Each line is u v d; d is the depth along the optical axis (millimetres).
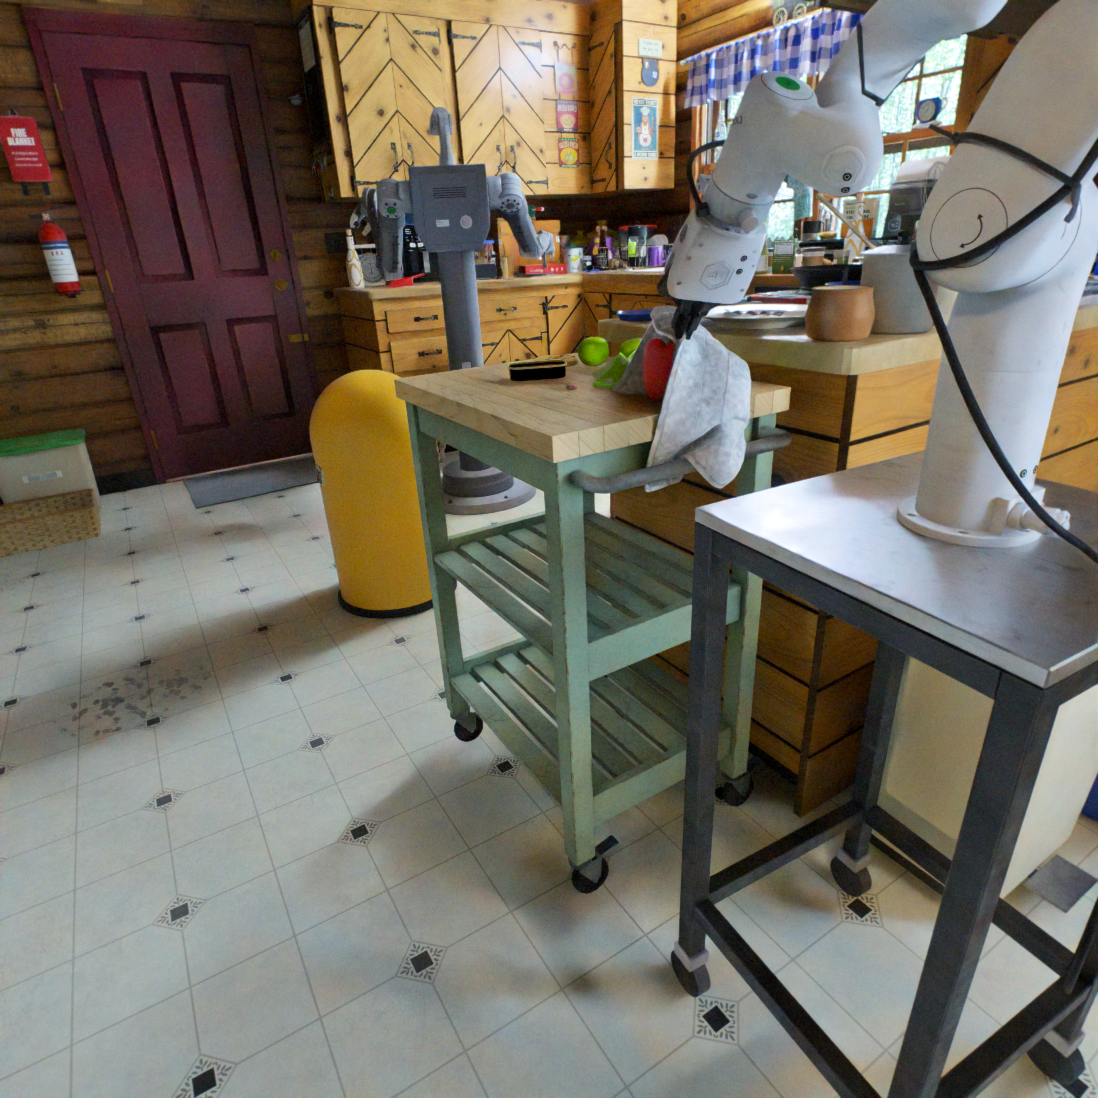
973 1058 768
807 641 1231
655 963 1105
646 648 1098
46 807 1491
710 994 1054
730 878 1007
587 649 1014
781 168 703
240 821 1430
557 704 1064
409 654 1997
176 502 3386
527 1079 957
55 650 2114
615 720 1361
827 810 1380
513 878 1269
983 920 554
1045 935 898
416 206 2675
